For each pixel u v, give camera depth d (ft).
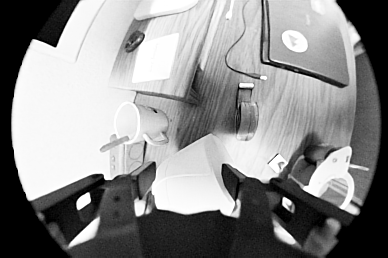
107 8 0.396
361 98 0.316
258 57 0.565
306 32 0.387
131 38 0.463
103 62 0.576
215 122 0.661
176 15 0.390
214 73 0.659
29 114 0.214
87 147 0.616
